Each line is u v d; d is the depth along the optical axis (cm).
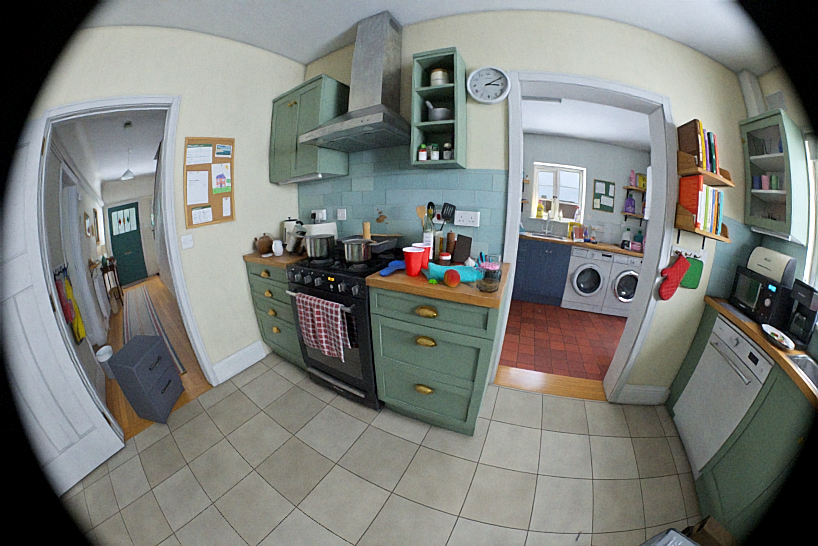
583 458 89.7
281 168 153.2
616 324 234.6
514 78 101.8
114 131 89.5
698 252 78.6
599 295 260.1
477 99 112.8
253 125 134.0
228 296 145.3
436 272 101.5
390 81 120.0
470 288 93.9
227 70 94.0
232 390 133.0
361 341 117.5
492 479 89.8
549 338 218.9
